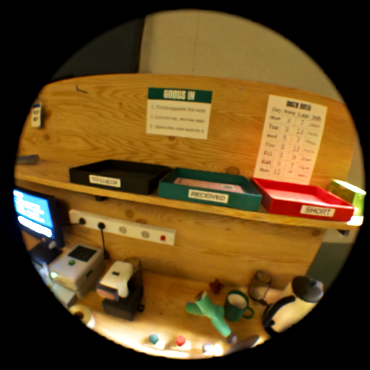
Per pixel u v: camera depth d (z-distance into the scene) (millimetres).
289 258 592
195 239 622
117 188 377
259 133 475
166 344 411
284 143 472
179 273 690
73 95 516
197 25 513
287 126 456
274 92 433
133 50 511
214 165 524
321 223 329
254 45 509
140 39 552
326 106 418
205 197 352
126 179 366
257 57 522
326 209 321
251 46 512
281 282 634
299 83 526
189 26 516
